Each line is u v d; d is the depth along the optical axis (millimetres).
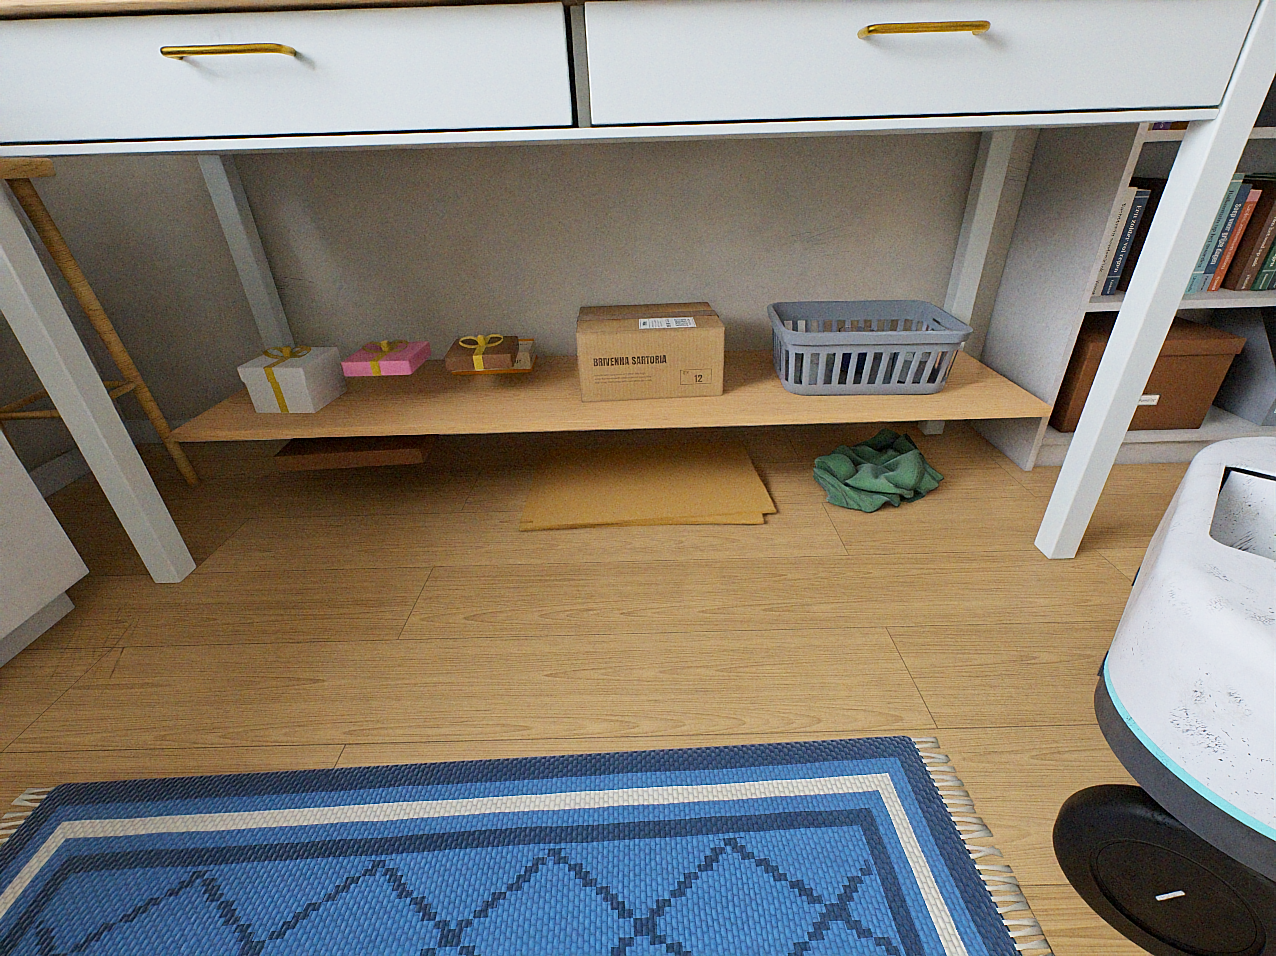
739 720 811
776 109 744
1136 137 1056
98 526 1291
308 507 1338
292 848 671
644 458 1462
